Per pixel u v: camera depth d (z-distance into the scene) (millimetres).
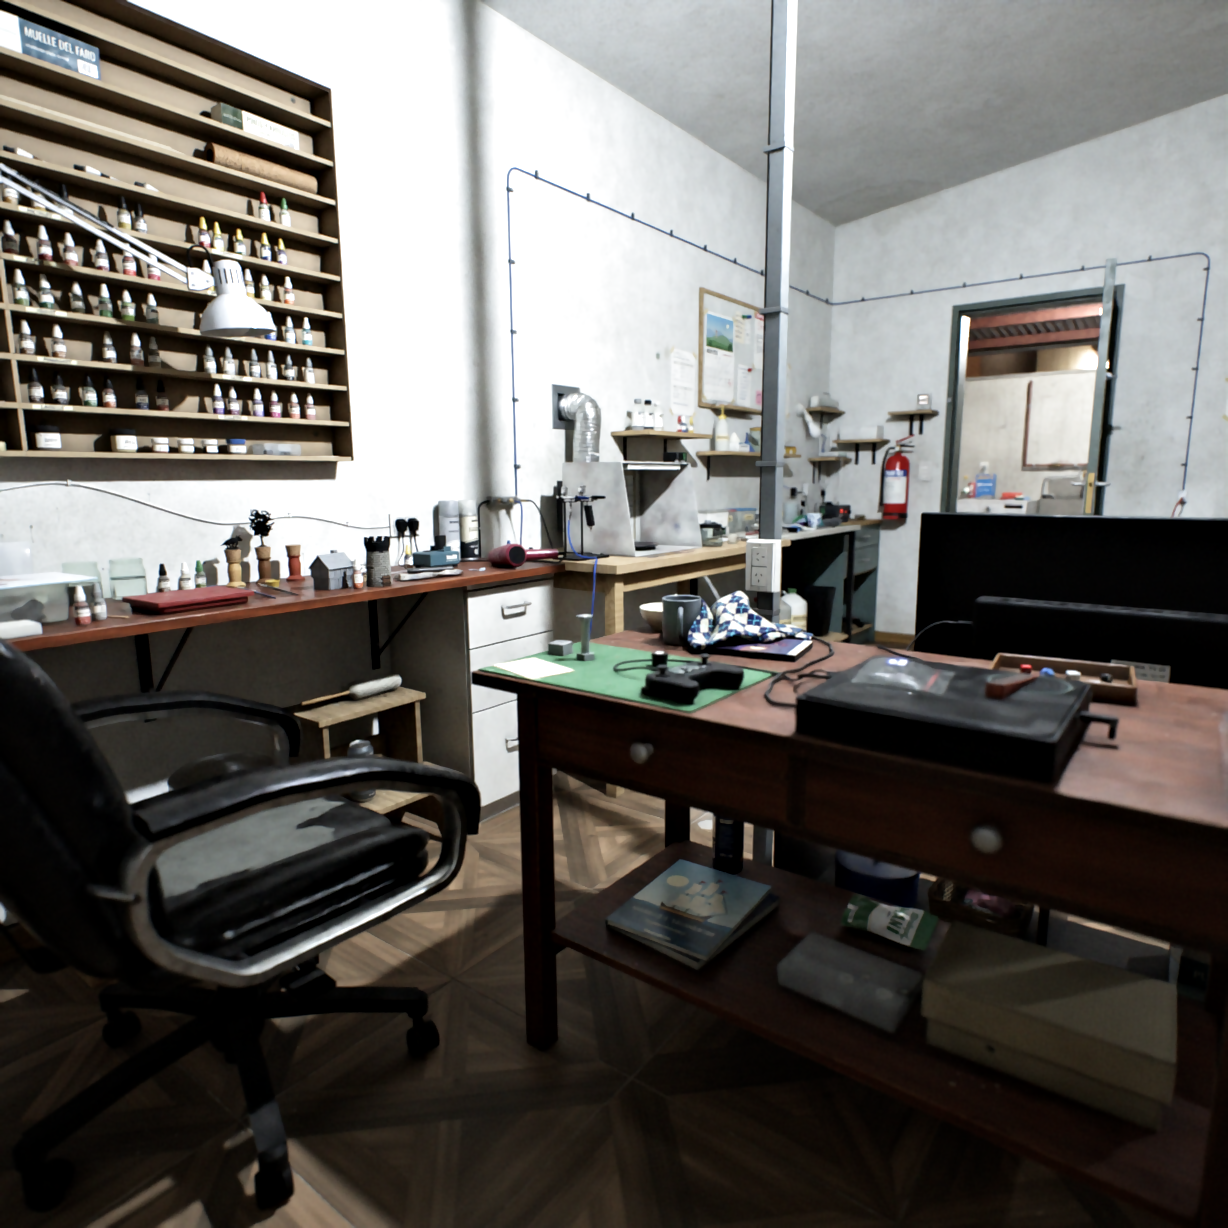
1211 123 3856
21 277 1660
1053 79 3501
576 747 1344
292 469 2246
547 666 1409
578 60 2990
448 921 1949
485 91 2668
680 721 1139
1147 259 4079
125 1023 1527
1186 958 1482
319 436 2297
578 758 1344
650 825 2479
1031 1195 1198
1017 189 4384
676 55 3026
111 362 1818
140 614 1655
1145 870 859
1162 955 1695
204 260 1956
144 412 1853
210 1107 1376
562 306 3071
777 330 1831
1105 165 4131
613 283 3306
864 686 1074
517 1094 1401
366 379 2409
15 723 908
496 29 2680
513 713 2506
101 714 1451
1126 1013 1085
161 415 1883
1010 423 7465
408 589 2079
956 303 4649
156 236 1837
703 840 2374
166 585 1934
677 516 3163
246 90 1967
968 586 1636
